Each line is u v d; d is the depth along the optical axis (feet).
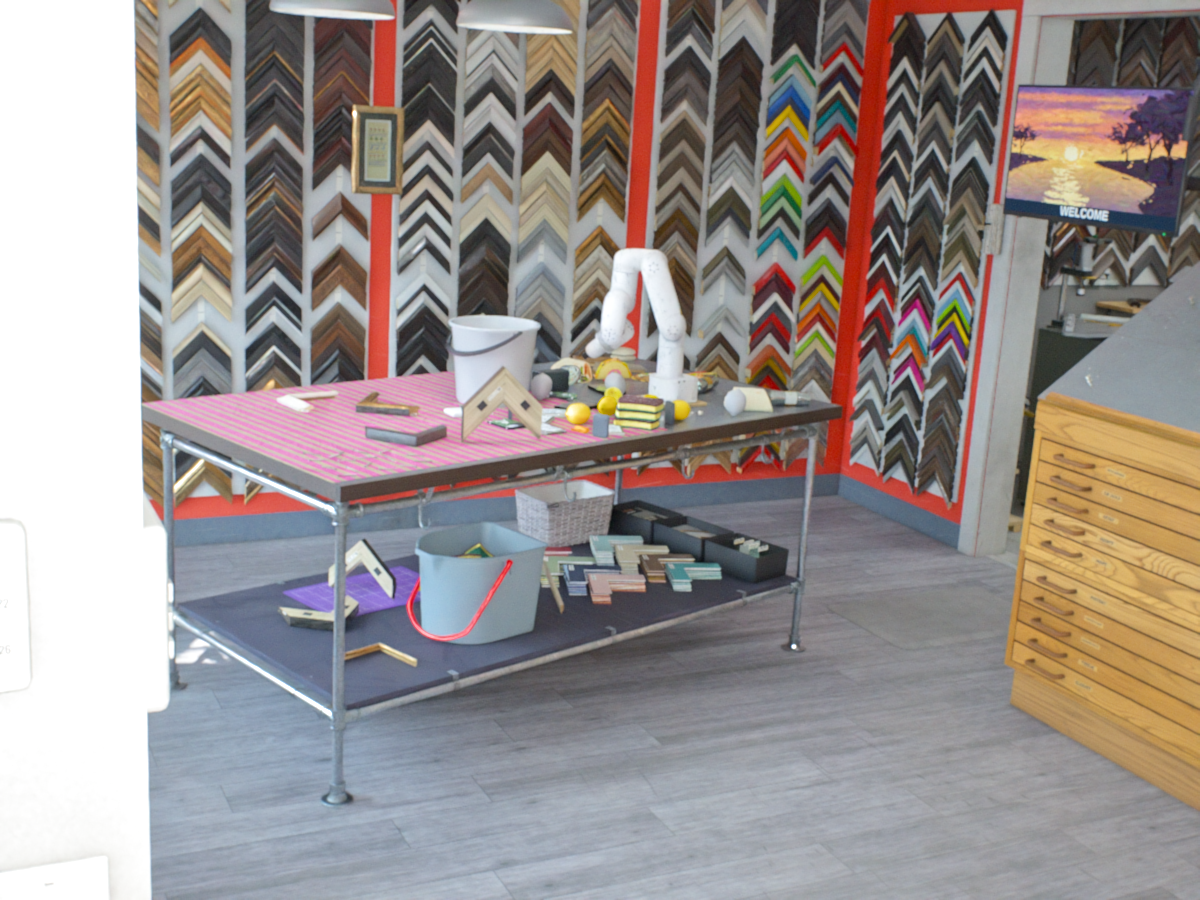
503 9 11.905
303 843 11.257
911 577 18.817
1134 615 13.112
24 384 2.594
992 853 11.738
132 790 2.869
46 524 2.671
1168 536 12.698
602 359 16.837
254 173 17.505
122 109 2.554
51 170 2.527
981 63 19.080
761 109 20.432
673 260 20.350
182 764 12.442
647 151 19.853
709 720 14.002
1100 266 23.892
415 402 14.196
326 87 17.619
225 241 17.509
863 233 21.762
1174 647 12.742
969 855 11.684
